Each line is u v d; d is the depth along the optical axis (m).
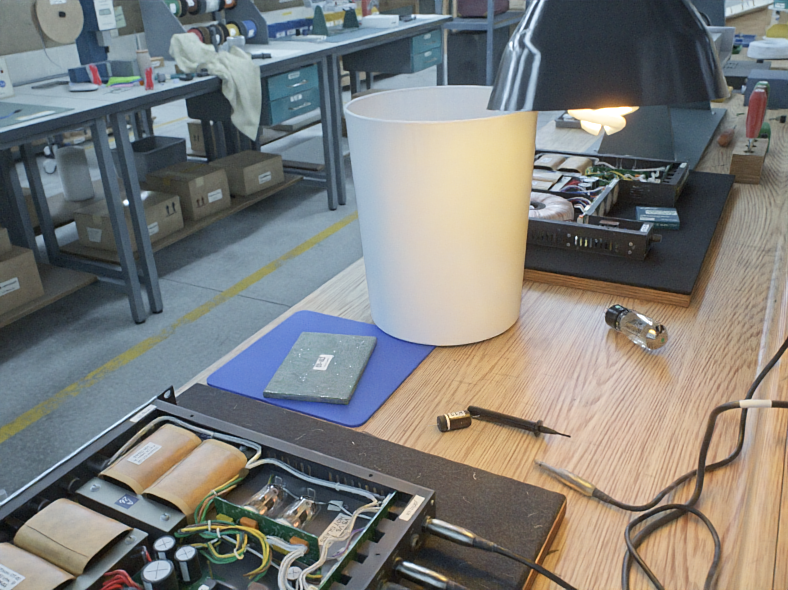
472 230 0.898
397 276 0.946
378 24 4.459
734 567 0.621
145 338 2.923
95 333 2.978
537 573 0.625
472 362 0.946
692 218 1.303
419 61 4.785
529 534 0.636
